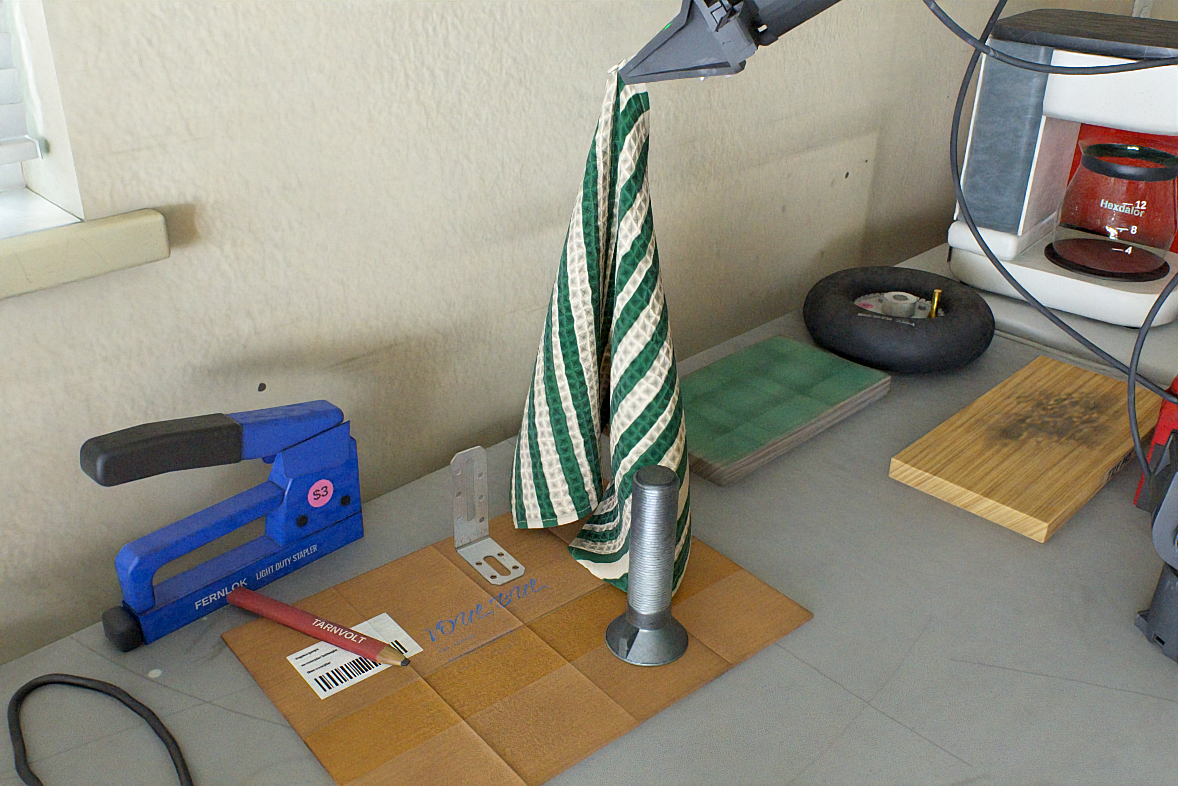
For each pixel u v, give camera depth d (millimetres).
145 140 723
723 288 1255
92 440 679
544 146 980
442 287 952
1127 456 962
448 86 883
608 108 722
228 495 868
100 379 758
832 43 1241
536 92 951
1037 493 893
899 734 678
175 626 749
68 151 695
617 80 719
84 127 693
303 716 676
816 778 645
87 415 761
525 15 913
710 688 711
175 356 793
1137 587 815
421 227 913
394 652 719
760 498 913
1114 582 820
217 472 853
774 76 1185
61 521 774
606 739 664
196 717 679
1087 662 740
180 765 636
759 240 1273
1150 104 1137
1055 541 866
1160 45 1113
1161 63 630
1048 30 1178
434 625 755
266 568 791
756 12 655
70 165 701
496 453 969
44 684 699
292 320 854
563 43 954
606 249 783
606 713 683
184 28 716
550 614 768
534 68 940
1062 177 1349
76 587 801
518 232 994
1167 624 740
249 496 775
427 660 723
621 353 759
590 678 711
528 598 783
